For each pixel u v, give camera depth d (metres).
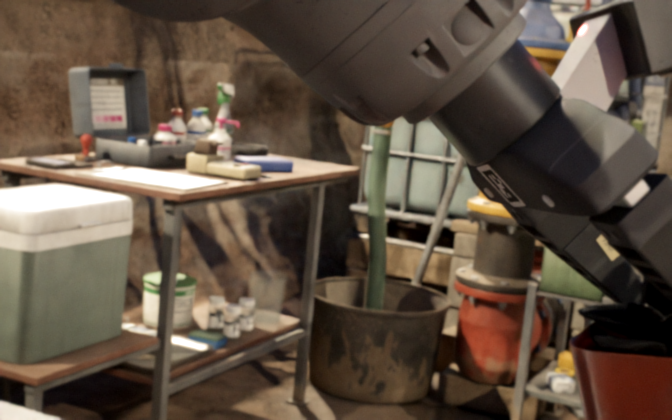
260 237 4.801
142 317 3.190
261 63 5.106
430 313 3.405
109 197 2.460
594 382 0.432
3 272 2.225
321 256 5.174
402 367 3.410
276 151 5.125
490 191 0.468
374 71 0.384
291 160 3.434
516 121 0.406
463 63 0.384
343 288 3.784
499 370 3.381
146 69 4.228
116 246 2.451
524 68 0.408
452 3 0.373
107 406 3.171
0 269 2.227
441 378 3.496
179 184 2.599
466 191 4.590
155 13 0.367
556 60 3.255
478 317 3.378
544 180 0.381
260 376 3.598
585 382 0.436
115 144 2.917
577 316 3.860
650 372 0.417
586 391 0.438
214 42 4.666
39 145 3.685
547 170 0.379
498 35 0.396
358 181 5.808
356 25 0.375
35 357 2.263
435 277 4.676
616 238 0.377
